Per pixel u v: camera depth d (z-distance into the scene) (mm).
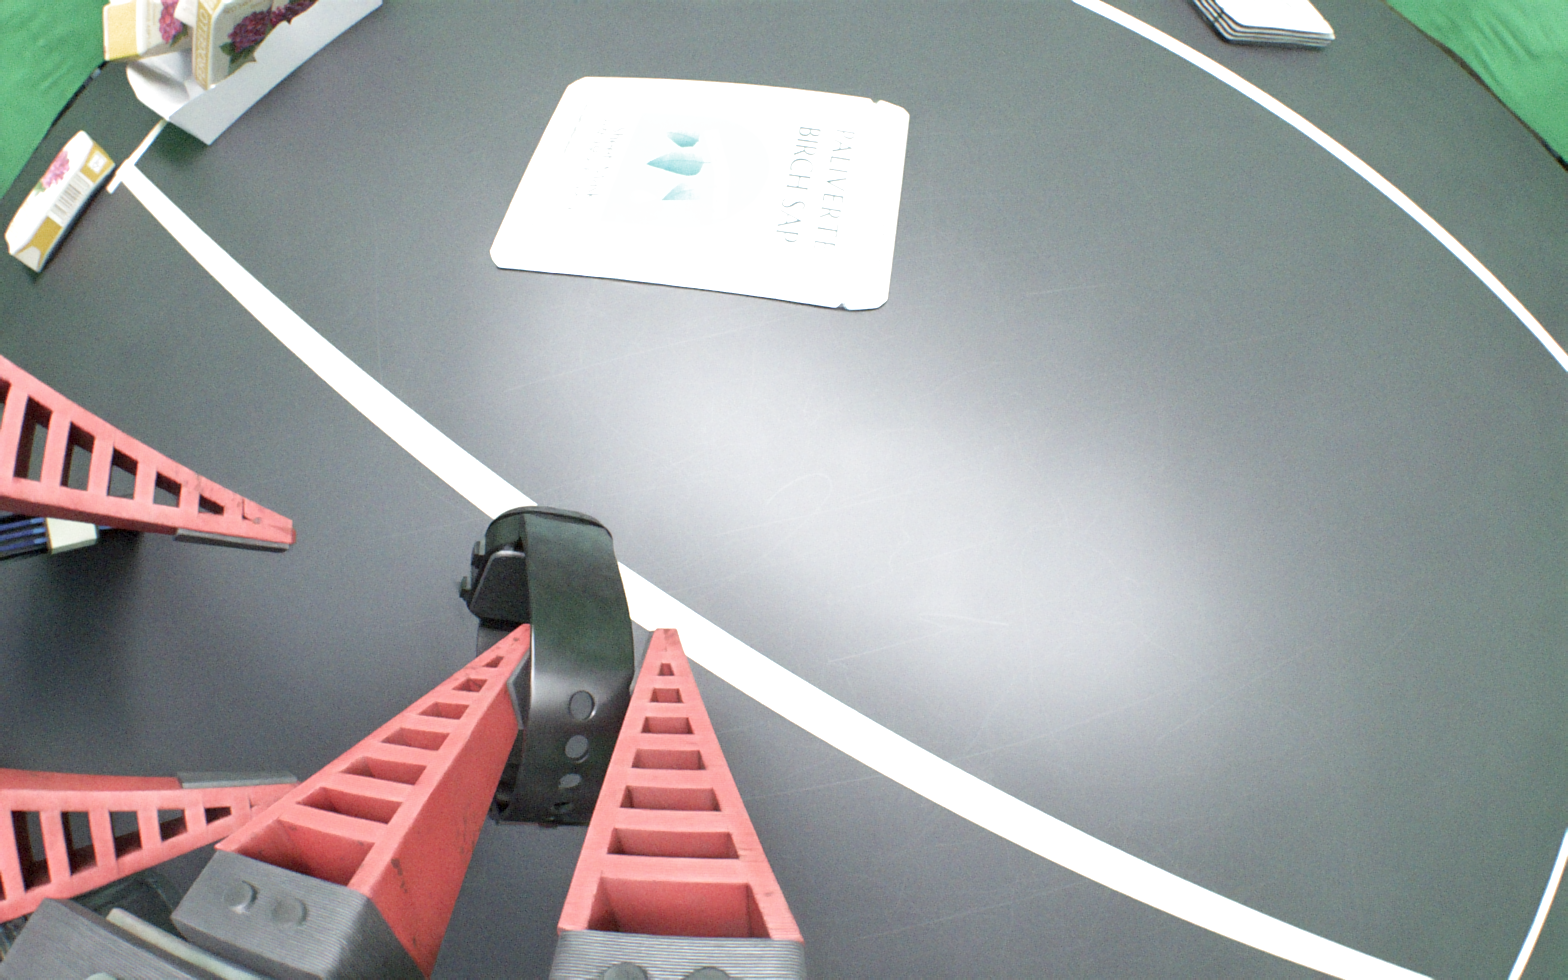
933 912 195
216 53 252
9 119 284
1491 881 175
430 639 221
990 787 208
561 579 114
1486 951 162
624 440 242
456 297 260
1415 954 170
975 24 309
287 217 277
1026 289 261
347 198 278
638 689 101
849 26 306
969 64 299
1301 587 225
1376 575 226
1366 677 213
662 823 71
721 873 63
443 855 71
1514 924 164
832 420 245
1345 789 200
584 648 106
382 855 59
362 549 230
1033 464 240
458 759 81
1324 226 278
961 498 237
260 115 303
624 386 248
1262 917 186
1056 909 194
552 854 200
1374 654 216
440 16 319
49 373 256
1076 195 276
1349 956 175
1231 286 264
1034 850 201
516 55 304
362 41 317
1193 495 237
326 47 318
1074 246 267
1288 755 206
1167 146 287
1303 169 289
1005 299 259
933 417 245
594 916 57
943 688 218
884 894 197
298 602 223
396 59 309
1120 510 235
